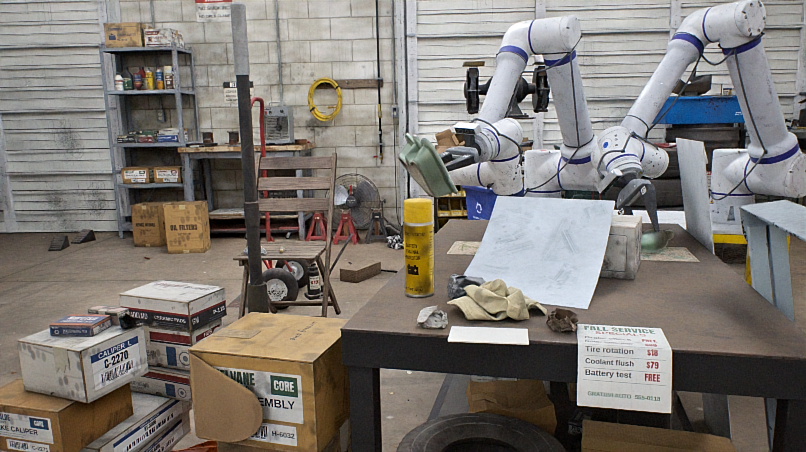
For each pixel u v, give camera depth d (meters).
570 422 1.726
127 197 6.028
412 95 5.781
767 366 0.983
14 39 5.883
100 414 1.547
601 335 1.077
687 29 2.082
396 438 2.057
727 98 4.917
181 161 5.608
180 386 1.719
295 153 5.395
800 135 4.957
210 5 5.764
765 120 2.092
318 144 5.967
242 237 5.725
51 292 3.958
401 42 5.660
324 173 6.016
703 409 2.130
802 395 0.979
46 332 1.553
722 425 1.860
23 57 5.911
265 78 5.871
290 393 1.165
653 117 2.052
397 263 4.563
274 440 1.195
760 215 1.209
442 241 1.937
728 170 2.338
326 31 5.771
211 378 1.201
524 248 1.456
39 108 5.948
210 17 5.784
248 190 1.494
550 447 1.443
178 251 5.058
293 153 5.388
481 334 1.089
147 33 5.466
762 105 2.069
